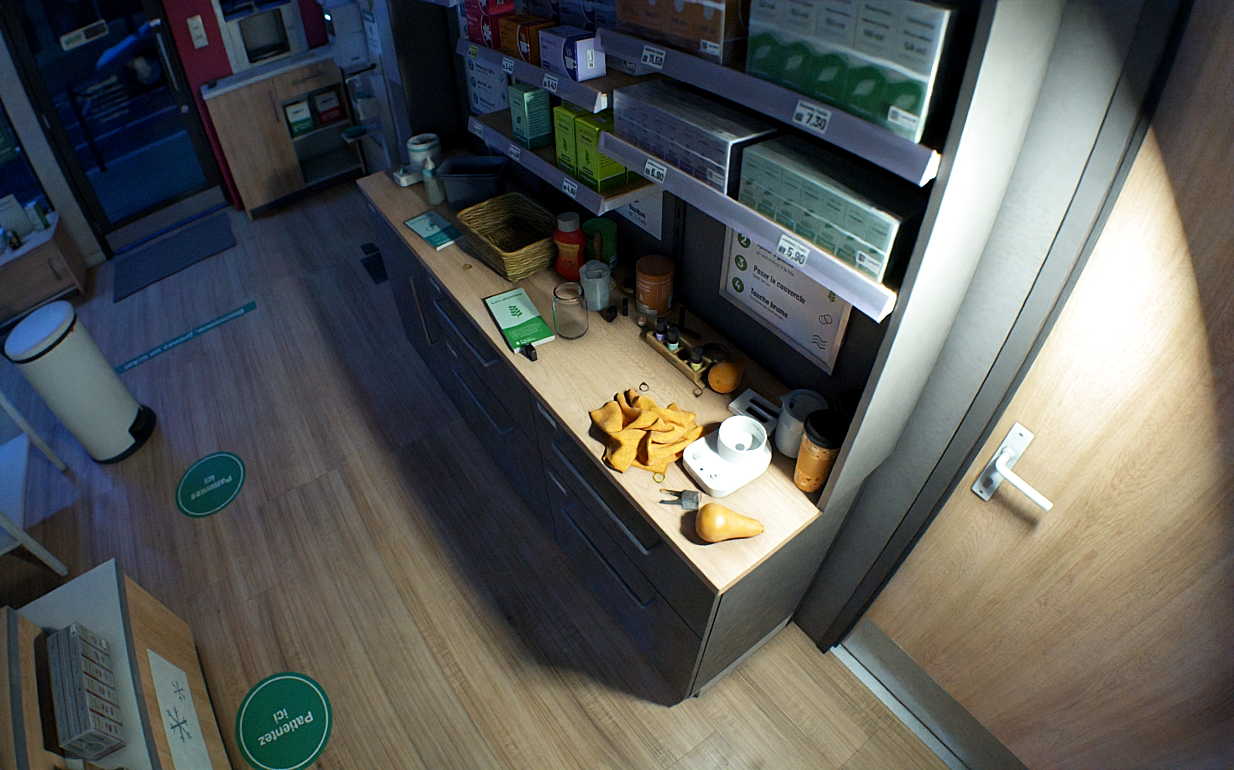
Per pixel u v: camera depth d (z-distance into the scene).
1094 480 0.825
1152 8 0.456
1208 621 0.692
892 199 0.718
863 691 1.603
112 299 3.143
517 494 2.156
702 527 0.983
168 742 1.124
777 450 1.156
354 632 1.762
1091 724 0.968
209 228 3.674
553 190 1.785
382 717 1.570
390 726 1.552
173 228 3.733
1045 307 0.744
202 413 2.446
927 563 1.254
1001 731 1.224
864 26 0.576
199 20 2.938
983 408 0.907
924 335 0.827
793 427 1.076
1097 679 0.928
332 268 3.229
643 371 1.317
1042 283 0.734
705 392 1.269
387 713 1.580
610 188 1.209
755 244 1.169
